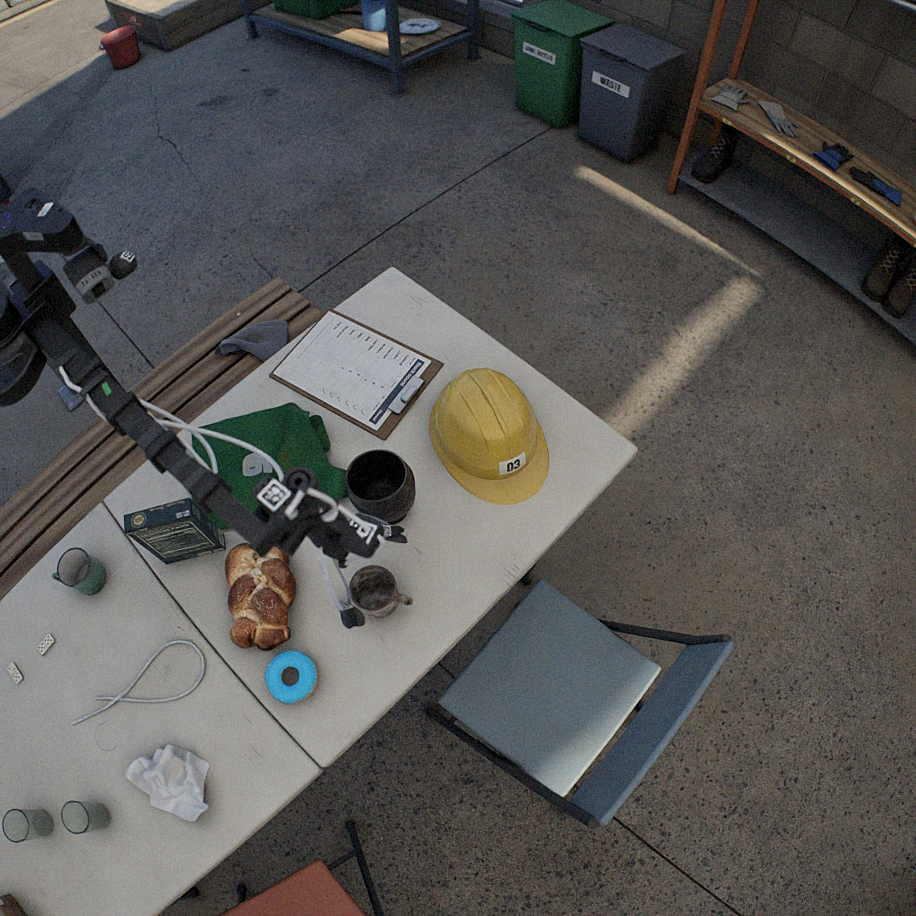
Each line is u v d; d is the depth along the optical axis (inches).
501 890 61.45
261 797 40.70
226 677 44.62
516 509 50.45
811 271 101.24
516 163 112.56
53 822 38.59
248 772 41.50
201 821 39.65
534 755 51.98
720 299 97.60
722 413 88.07
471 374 49.62
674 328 94.80
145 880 37.17
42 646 44.81
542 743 52.43
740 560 78.37
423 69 129.86
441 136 116.78
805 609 75.11
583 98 107.02
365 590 47.51
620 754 42.81
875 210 79.18
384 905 60.63
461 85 126.07
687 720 69.71
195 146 119.12
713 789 65.77
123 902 36.21
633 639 74.33
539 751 52.13
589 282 98.85
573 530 80.59
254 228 105.86
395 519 46.78
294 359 56.80
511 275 99.50
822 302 98.00
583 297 97.44
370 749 69.00
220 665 45.02
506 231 104.04
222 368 70.89
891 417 87.83
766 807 64.21
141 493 51.32
